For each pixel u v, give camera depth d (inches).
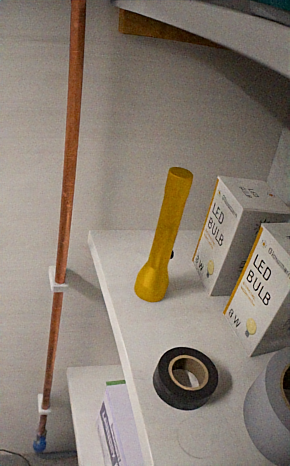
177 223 14.92
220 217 16.22
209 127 17.14
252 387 13.27
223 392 14.00
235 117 16.62
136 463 20.01
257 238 13.82
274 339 14.43
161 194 20.00
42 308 25.87
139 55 14.90
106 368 30.18
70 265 23.40
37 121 17.30
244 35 5.74
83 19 12.66
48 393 30.07
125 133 17.64
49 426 37.35
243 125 16.88
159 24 13.24
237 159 18.28
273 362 12.59
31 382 31.82
